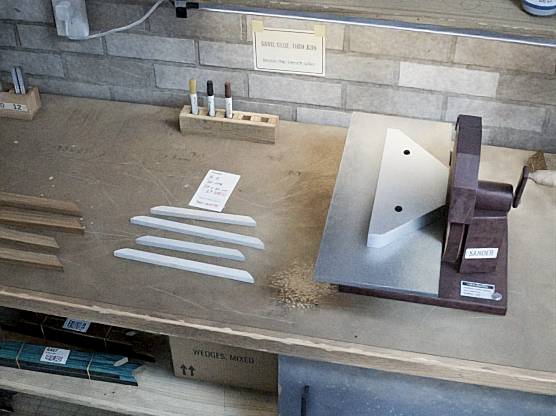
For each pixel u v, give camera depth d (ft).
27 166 5.875
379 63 5.819
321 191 5.644
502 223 4.686
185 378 6.082
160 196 5.616
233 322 4.770
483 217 4.663
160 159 5.924
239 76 6.139
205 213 5.430
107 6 5.969
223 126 6.031
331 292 4.945
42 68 6.469
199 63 6.136
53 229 5.354
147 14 5.546
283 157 5.933
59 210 5.461
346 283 4.329
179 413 5.848
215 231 5.305
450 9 5.037
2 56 6.471
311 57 5.899
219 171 5.816
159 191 5.656
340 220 4.672
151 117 6.318
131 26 5.673
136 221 5.394
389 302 4.882
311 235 5.320
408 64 5.775
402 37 5.645
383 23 5.117
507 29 4.908
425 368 4.575
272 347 4.727
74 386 6.021
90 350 6.278
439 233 4.587
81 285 4.993
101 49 6.233
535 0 4.904
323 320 4.780
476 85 5.767
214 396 5.960
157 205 5.547
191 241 5.281
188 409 5.874
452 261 4.681
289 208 5.518
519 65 5.591
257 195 5.619
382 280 4.319
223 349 5.753
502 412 4.843
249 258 5.165
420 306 4.856
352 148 5.174
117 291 4.956
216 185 5.697
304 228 5.370
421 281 4.310
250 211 5.497
